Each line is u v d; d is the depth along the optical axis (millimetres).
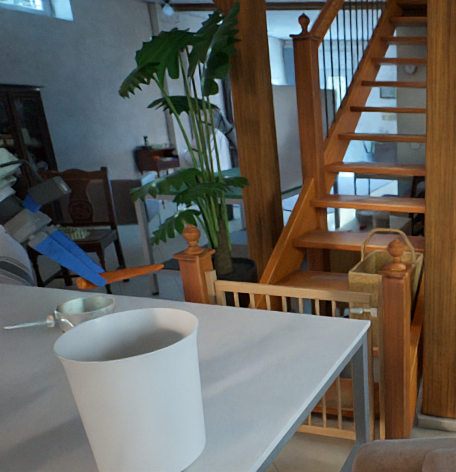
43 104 5435
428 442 1067
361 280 2261
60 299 1903
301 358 1506
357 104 3645
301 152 2968
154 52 2117
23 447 1097
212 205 2509
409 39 4002
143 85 6797
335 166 3136
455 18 1773
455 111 1876
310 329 1700
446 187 1976
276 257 2658
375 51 3950
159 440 976
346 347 1581
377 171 3097
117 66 6352
